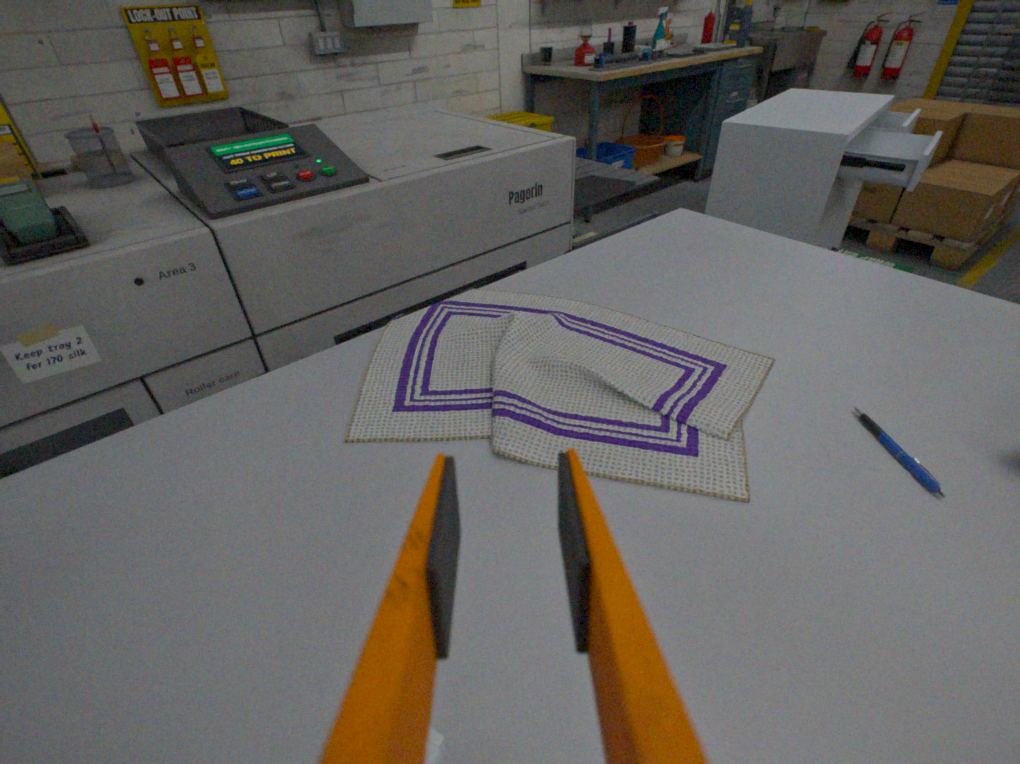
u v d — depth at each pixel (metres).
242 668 0.409
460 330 0.774
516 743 0.363
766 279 0.906
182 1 2.198
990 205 2.689
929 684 0.385
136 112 2.263
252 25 2.389
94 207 0.953
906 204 2.891
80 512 0.539
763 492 0.533
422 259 1.146
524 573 0.467
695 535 0.494
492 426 0.611
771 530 0.496
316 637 0.427
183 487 0.562
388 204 1.034
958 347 0.726
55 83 2.065
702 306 0.838
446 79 3.106
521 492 0.542
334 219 0.977
